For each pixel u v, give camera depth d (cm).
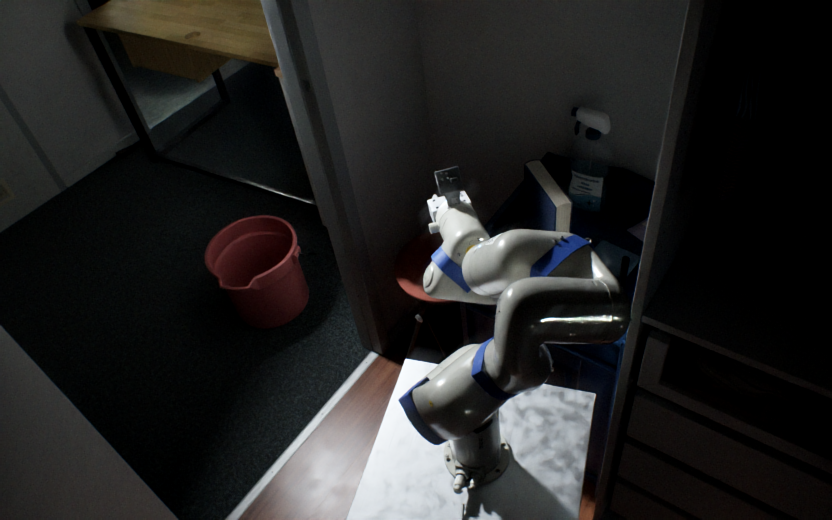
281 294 233.5
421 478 125.7
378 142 184.7
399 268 191.9
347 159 175.8
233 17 258.9
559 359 155.5
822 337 107.1
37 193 305.4
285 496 197.3
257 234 246.5
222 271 239.6
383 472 127.3
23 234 297.0
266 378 228.0
